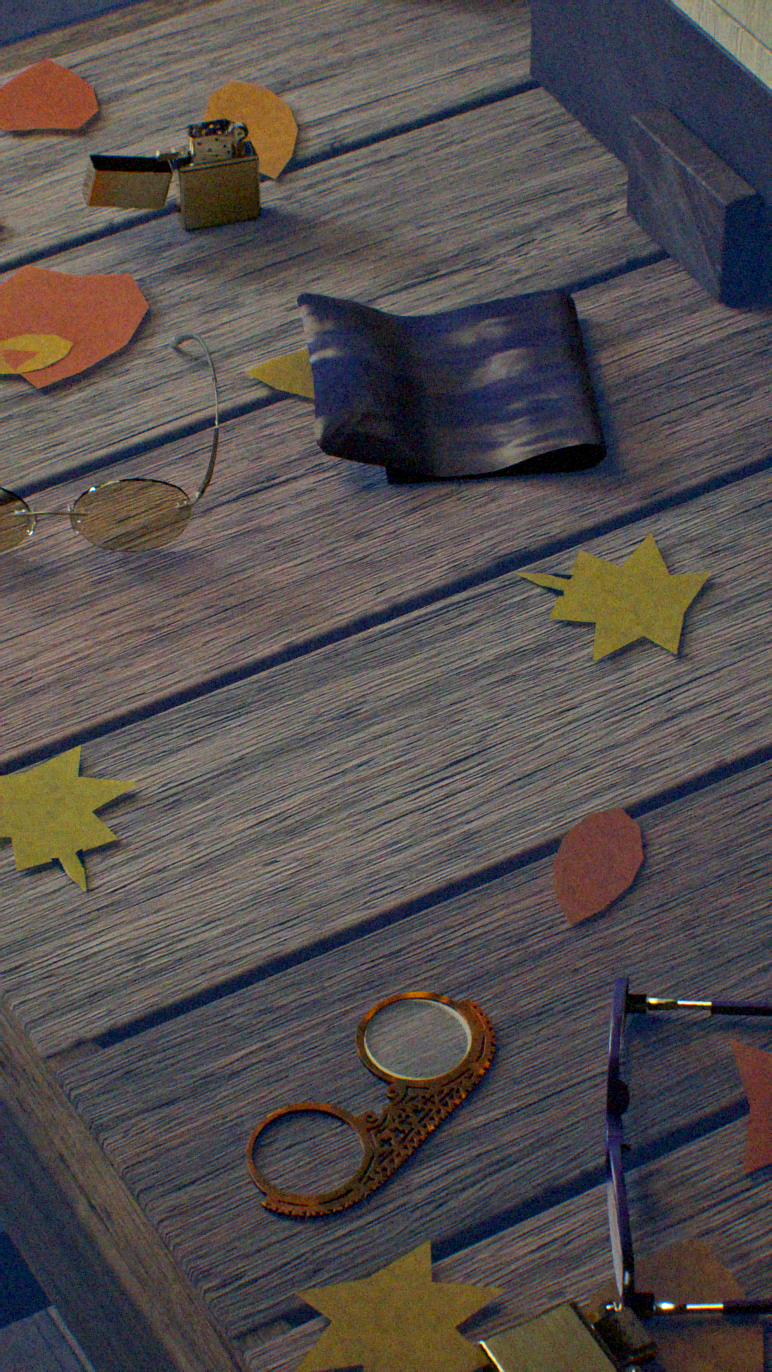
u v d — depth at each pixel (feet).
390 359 5.218
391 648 4.888
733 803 4.680
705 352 5.325
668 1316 4.107
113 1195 4.248
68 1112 4.337
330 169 5.649
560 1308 4.063
